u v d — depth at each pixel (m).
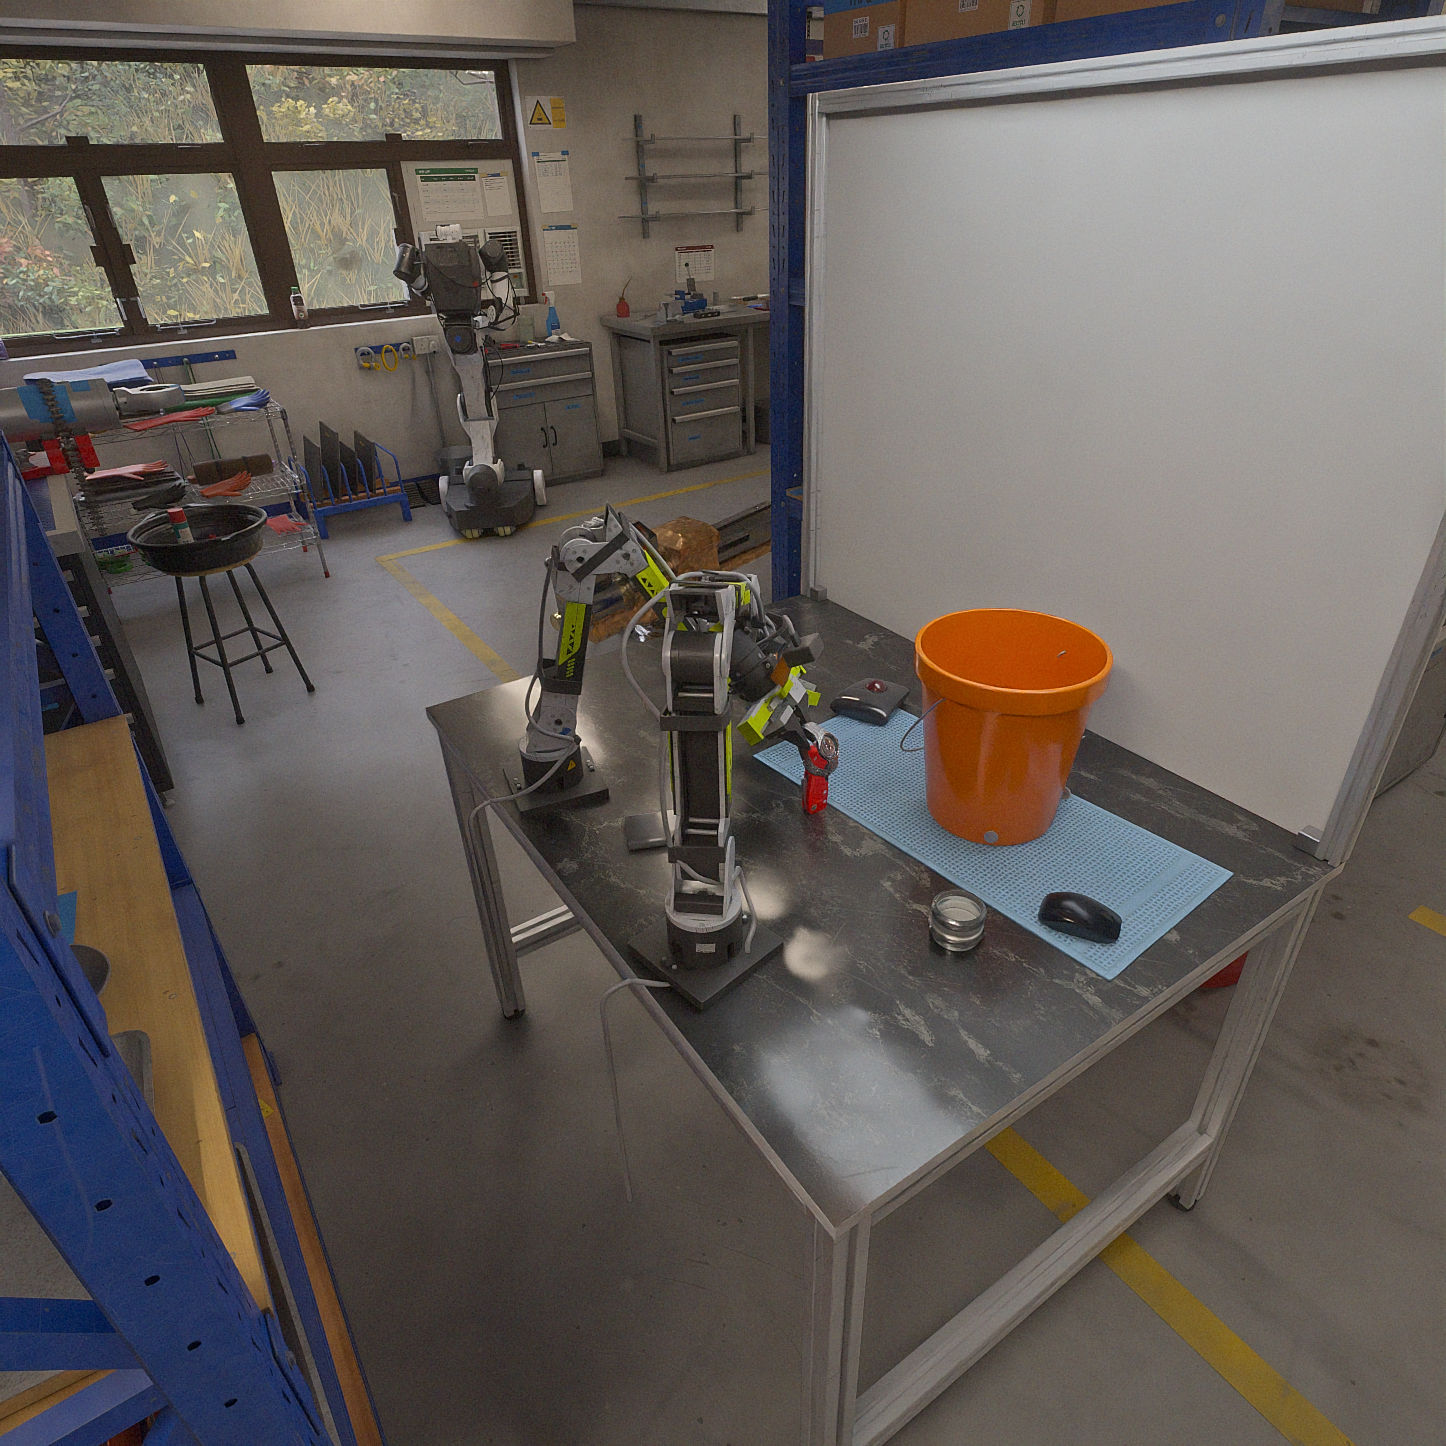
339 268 5.075
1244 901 1.225
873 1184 0.900
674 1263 1.642
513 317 4.680
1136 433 1.356
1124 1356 1.494
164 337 4.736
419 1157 1.833
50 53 4.087
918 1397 1.257
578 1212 1.727
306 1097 1.961
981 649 1.397
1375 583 1.151
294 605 4.245
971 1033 1.052
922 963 1.146
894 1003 1.093
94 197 4.364
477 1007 2.160
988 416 1.572
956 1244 1.656
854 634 1.954
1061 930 1.176
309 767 3.067
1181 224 1.212
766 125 5.995
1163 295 1.260
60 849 1.215
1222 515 1.286
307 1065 2.032
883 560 1.914
